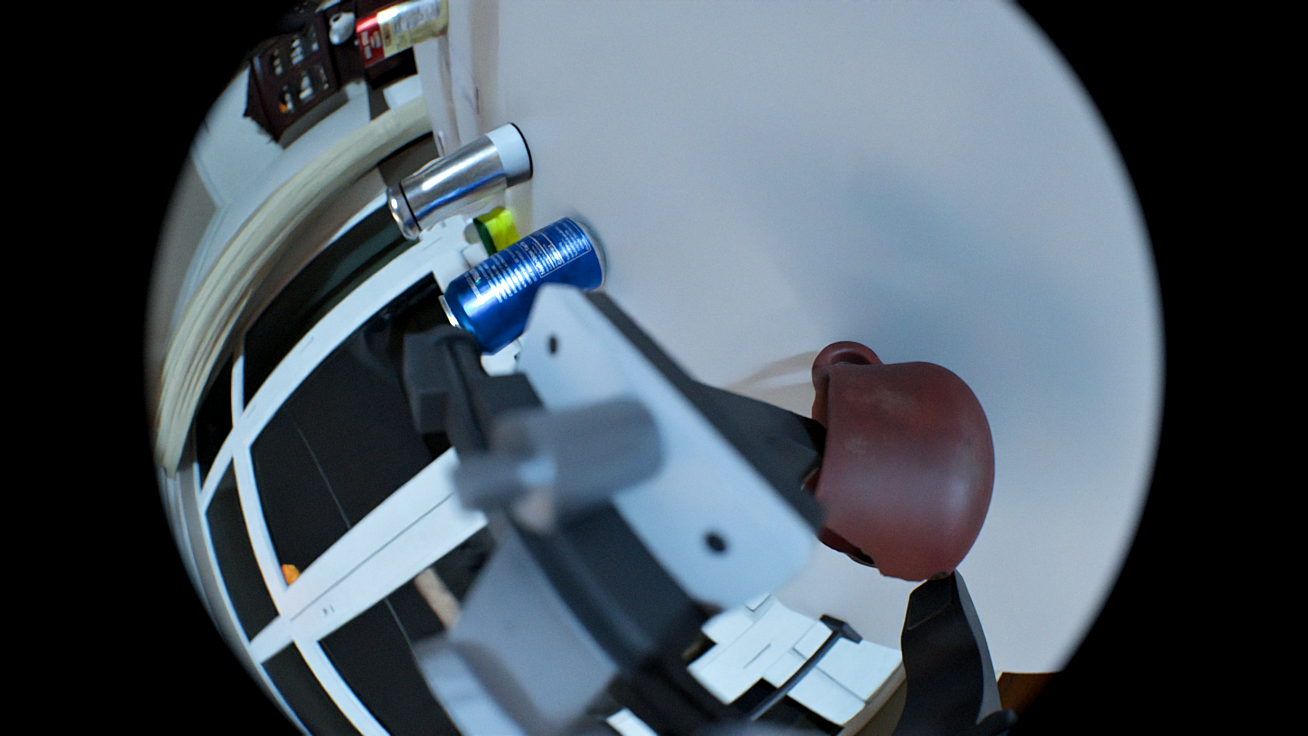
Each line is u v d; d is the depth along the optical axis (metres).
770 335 0.152
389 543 0.543
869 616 0.229
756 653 0.549
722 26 0.066
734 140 0.100
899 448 0.056
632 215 0.180
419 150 1.049
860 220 0.083
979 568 0.088
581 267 0.221
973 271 0.059
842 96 0.060
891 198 0.070
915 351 0.090
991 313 0.058
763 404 0.073
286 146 1.260
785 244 0.114
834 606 0.293
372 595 0.463
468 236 0.542
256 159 0.936
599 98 0.132
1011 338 0.055
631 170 0.154
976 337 0.066
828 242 0.098
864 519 0.055
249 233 0.460
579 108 0.148
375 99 1.456
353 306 0.790
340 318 0.764
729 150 0.104
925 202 0.061
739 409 0.063
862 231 0.085
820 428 0.084
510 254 0.202
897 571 0.050
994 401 0.067
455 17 0.153
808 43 0.053
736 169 0.108
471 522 0.616
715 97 0.091
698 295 0.179
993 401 0.068
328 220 0.886
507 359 0.795
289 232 0.633
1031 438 0.055
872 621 0.229
